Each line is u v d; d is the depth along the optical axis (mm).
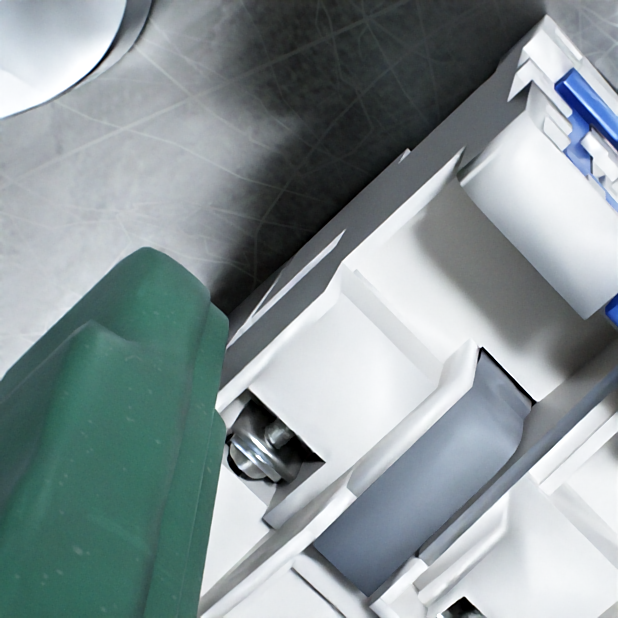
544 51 159
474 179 110
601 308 121
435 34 178
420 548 128
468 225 128
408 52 179
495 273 130
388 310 131
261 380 127
